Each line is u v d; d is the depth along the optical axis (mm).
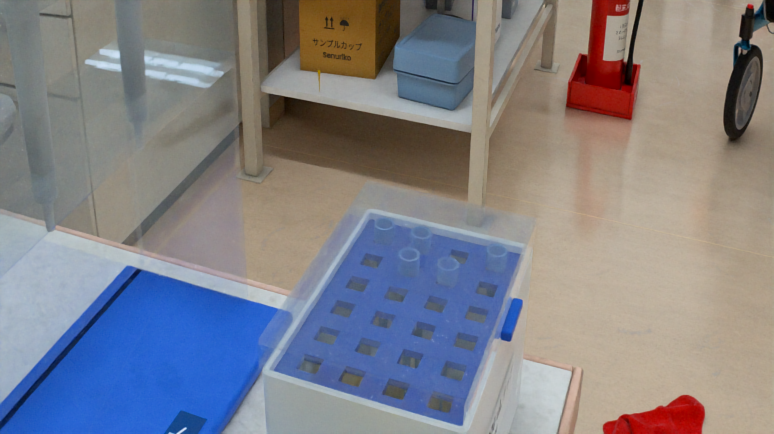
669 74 3174
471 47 2350
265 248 2254
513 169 2594
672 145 2738
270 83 2459
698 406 1782
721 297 2119
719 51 3373
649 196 2490
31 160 375
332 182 2517
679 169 2618
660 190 2518
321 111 2867
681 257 2253
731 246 2296
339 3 2425
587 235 2327
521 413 478
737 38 3495
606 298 2113
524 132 2779
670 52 3341
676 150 2713
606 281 2167
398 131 2767
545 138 2751
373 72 2481
